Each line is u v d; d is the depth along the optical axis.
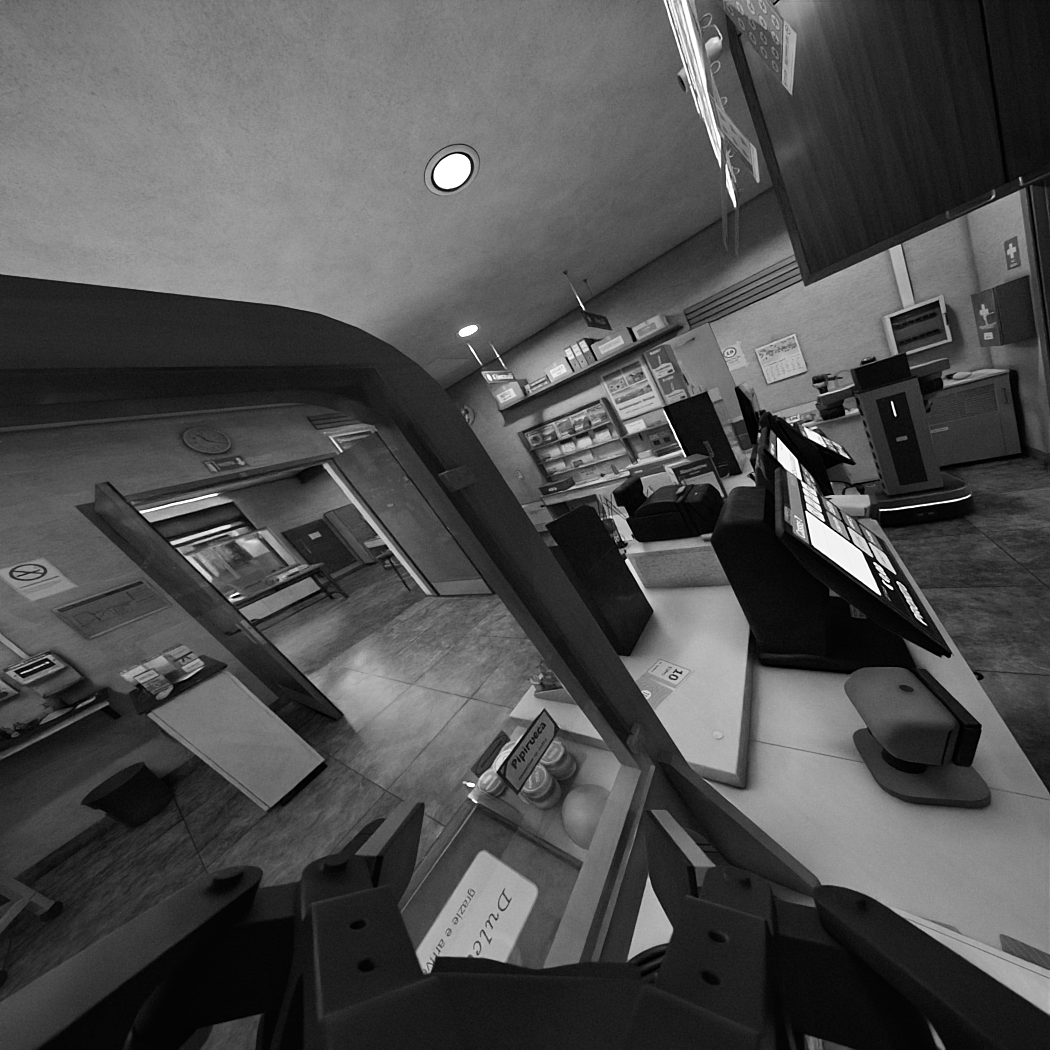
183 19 0.850
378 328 2.684
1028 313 2.094
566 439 4.686
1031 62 1.017
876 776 0.373
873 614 0.386
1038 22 0.984
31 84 0.865
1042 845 0.299
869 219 1.302
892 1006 0.059
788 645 0.536
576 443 4.655
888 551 0.570
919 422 2.056
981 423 2.621
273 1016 0.061
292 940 0.066
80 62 0.859
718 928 0.055
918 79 1.111
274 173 1.281
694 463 1.402
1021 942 0.259
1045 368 2.134
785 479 0.561
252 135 1.139
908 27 1.073
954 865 0.305
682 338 2.100
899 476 2.222
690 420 1.680
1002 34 1.015
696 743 0.461
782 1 1.147
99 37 0.831
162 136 1.058
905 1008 0.058
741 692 0.510
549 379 4.119
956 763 0.322
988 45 1.034
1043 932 0.260
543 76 1.284
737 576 0.513
